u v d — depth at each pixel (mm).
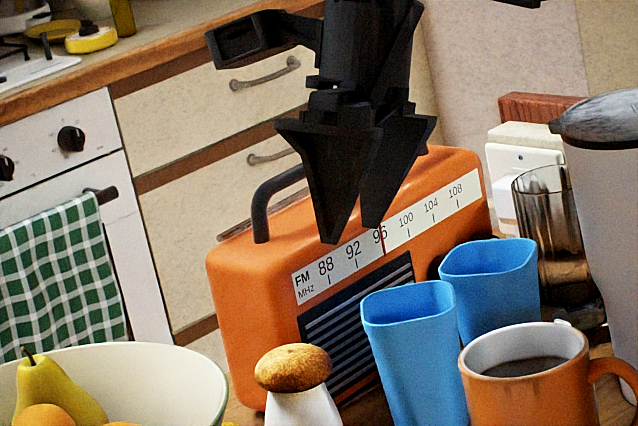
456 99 3042
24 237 2459
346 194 1000
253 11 2748
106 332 2575
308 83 1026
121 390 1142
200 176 2741
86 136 2586
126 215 2653
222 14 2735
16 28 2912
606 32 2715
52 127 2543
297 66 2796
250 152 2805
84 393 1097
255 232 1170
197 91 2717
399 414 1115
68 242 2509
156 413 1126
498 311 1137
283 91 2837
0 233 2438
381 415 1184
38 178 2538
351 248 1185
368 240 1198
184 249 2737
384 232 1209
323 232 1017
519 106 1417
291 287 1146
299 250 1155
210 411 1069
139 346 1138
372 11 1009
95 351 1151
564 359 1039
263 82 2751
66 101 2557
